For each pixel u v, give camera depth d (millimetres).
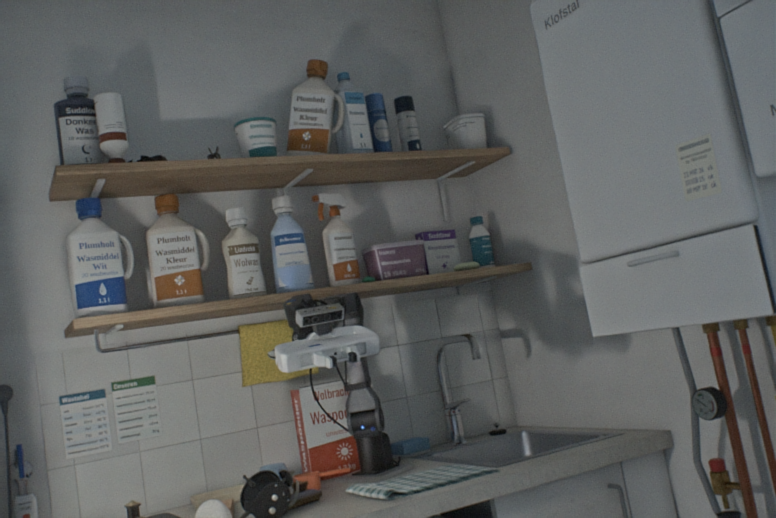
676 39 1326
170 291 1861
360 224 2290
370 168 2145
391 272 2104
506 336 2395
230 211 1962
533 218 2228
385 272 2101
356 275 2076
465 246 2435
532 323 2275
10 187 1896
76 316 1765
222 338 2043
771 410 1600
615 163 1477
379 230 2314
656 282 1410
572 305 2113
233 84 2200
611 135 1479
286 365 1404
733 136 1250
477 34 2389
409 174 2306
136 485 1886
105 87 2042
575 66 1549
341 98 2130
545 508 1691
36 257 1892
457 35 2485
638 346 1912
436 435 2260
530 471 1654
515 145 2271
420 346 2292
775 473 1532
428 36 2526
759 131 1169
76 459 1840
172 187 1989
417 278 2051
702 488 1776
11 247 1872
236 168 1908
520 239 2290
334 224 2078
